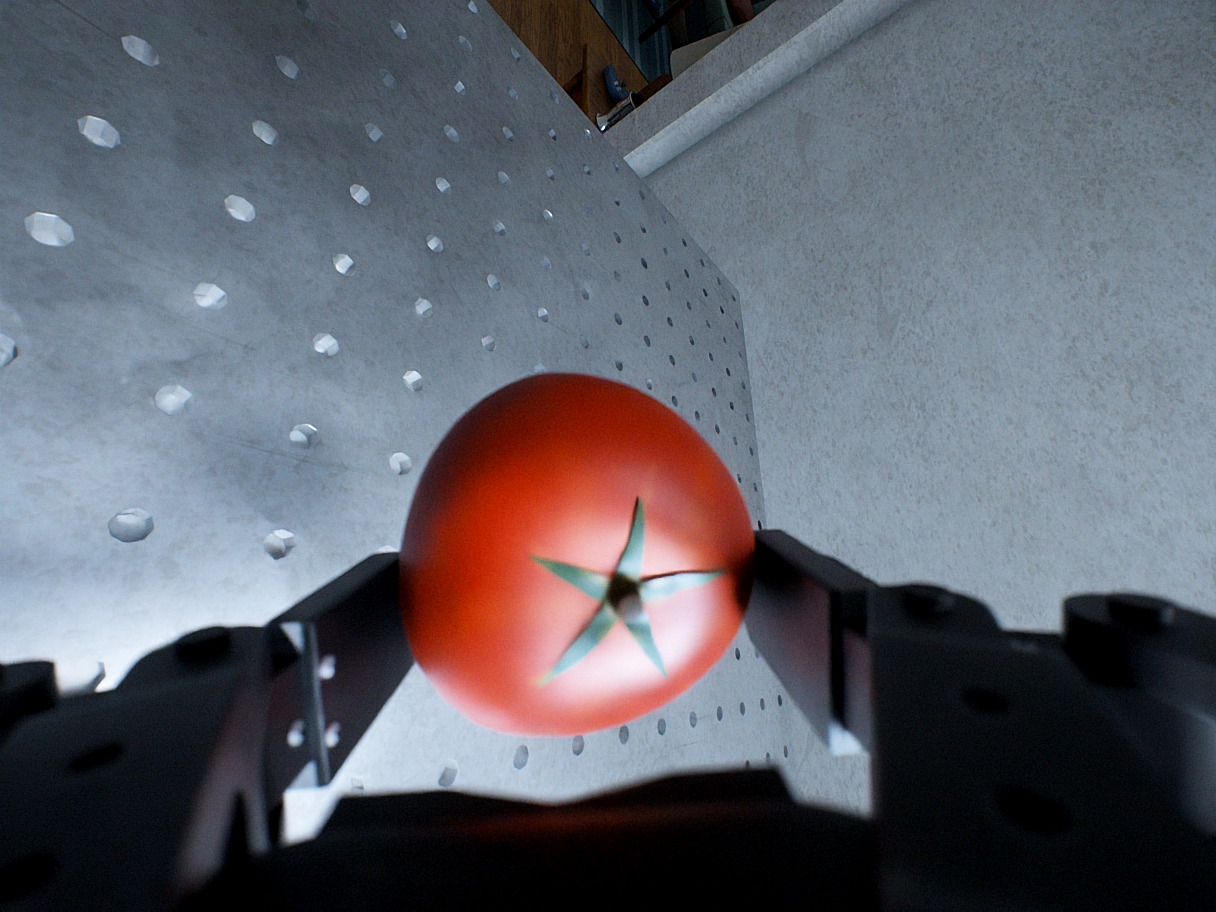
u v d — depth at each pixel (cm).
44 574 16.7
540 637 7.1
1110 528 55.0
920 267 74.6
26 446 17.0
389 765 23.6
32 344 17.7
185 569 19.5
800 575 7.3
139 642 18.0
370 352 27.8
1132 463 55.2
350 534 24.7
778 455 81.1
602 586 7.2
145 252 20.8
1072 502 57.5
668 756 40.0
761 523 66.2
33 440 17.2
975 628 5.0
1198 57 60.5
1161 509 52.9
